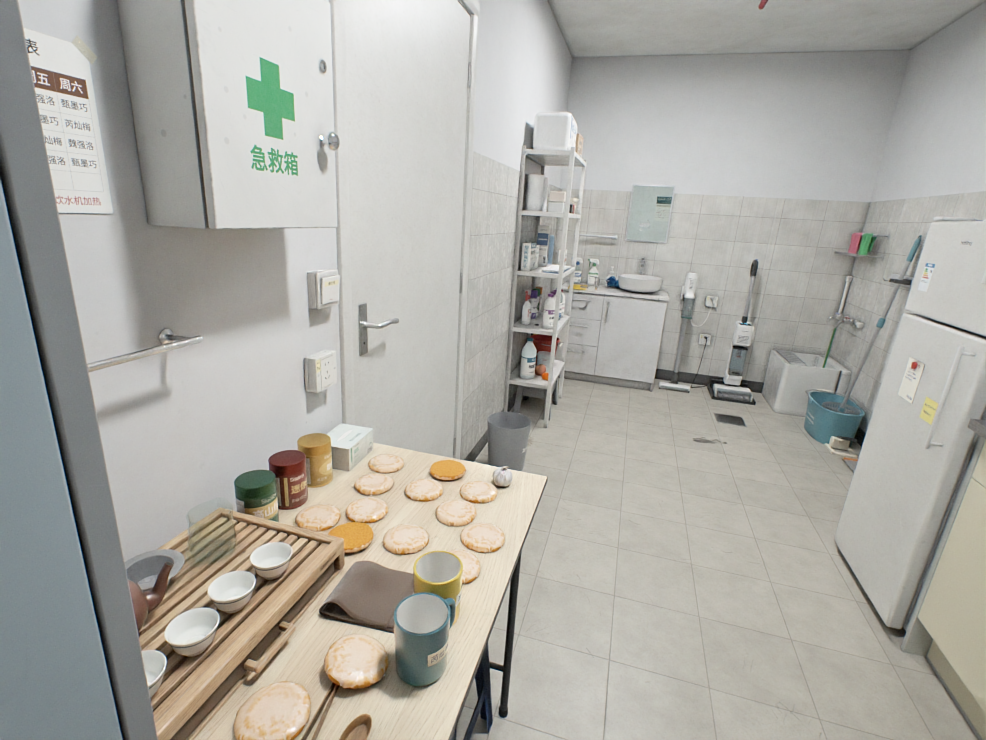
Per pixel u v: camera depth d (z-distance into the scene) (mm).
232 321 963
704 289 4215
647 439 3247
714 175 3972
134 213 748
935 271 1750
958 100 2805
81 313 696
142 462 818
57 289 256
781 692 1519
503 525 1048
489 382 2910
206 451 945
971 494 1484
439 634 665
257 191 803
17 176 233
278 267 1065
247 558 830
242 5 726
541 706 1430
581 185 3428
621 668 1568
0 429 240
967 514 1488
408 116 1533
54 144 635
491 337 2815
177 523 903
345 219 1256
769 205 3918
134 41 691
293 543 876
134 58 698
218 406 958
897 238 3251
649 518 2376
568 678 1523
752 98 3766
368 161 1351
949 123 2860
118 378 760
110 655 313
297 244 1114
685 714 1433
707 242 4113
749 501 2578
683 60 3826
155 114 712
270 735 595
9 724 262
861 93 3575
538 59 2988
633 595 1879
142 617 650
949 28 2998
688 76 3844
